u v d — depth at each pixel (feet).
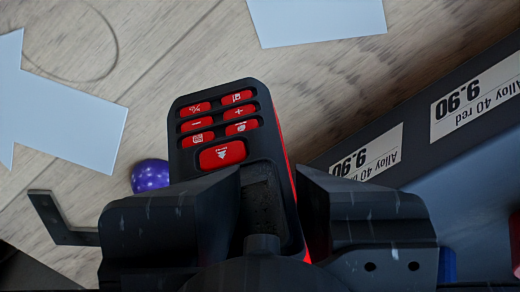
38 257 1.897
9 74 1.422
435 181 1.099
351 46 1.226
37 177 1.650
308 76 1.290
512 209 1.112
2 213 1.780
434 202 1.133
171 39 1.287
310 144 1.412
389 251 0.627
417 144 1.164
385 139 1.251
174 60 1.321
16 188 1.695
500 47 1.141
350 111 1.331
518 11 1.120
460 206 1.128
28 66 1.401
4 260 5.438
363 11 1.167
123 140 1.504
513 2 1.110
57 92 1.433
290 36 1.229
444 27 1.165
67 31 1.318
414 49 1.206
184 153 1.012
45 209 1.711
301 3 1.178
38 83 1.425
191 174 0.975
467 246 1.194
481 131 1.050
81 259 1.865
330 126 1.368
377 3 1.152
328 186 0.714
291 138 1.410
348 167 1.296
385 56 1.228
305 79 1.296
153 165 1.515
